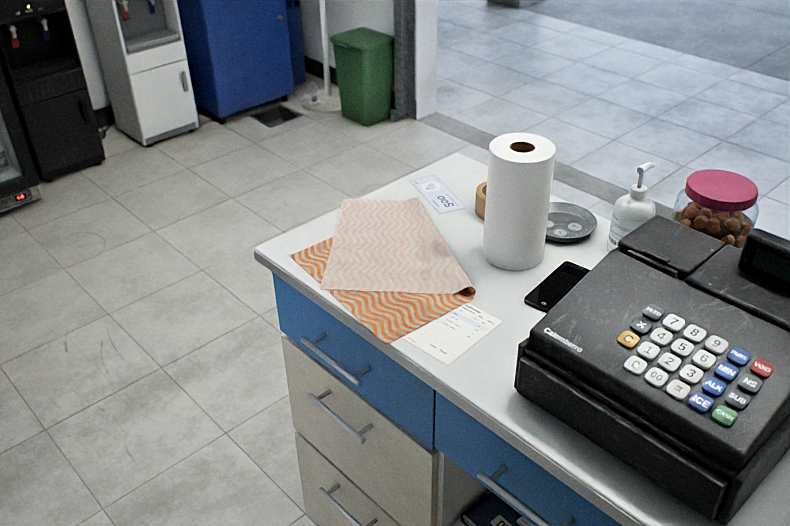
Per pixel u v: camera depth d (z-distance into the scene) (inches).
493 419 42.90
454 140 153.00
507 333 48.74
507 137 52.25
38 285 114.68
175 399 94.46
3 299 111.95
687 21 212.96
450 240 57.75
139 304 110.43
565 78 179.34
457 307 50.89
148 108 148.06
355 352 53.95
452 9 225.41
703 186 47.45
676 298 41.13
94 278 115.94
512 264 54.03
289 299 58.50
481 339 48.30
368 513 64.44
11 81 128.39
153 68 145.42
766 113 161.58
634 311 41.07
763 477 38.09
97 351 102.09
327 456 66.00
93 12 142.79
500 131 156.12
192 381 97.07
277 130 158.28
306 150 150.43
